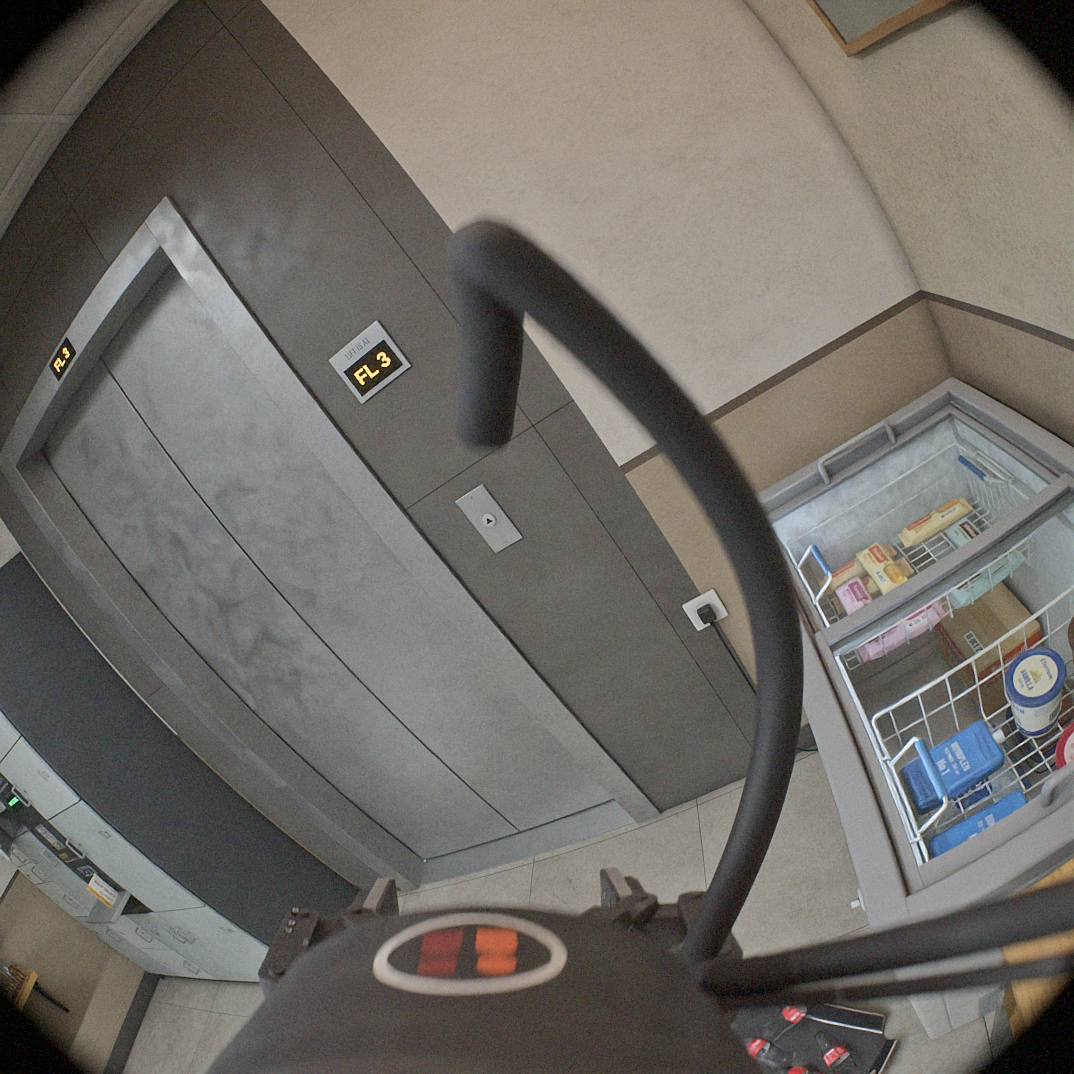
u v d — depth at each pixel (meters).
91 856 1.587
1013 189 0.534
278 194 1.081
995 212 0.614
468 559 1.435
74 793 1.396
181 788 1.768
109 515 1.628
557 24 0.889
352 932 0.073
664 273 1.114
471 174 1.053
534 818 2.035
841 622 0.832
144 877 1.562
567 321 0.056
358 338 1.215
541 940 0.066
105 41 0.780
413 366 1.241
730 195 1.026
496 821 2.061
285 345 1.236
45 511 1.487
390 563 1.607
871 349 1.129
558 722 1.626
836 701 0.715
